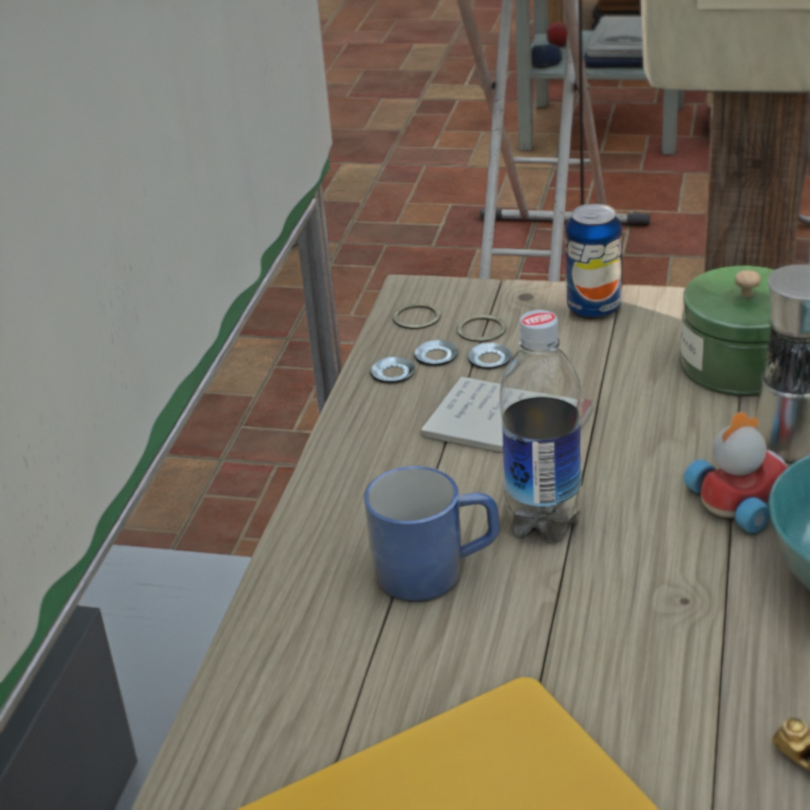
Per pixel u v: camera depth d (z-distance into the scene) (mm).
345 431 1514
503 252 2905
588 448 1467
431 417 1508
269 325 3227
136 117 1222
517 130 4015
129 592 2151
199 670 1234
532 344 1240
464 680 1201
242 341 3178
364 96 4303
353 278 3379
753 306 1499
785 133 1881
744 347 1480
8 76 1003
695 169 3727
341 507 1407
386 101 4258
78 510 1144
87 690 1706
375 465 1460
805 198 3547
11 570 1042
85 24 1123
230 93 1409
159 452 1361
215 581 2158
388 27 4787
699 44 1773
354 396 1568
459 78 4366
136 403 1252
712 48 1772
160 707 1949
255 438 2864
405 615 1272
